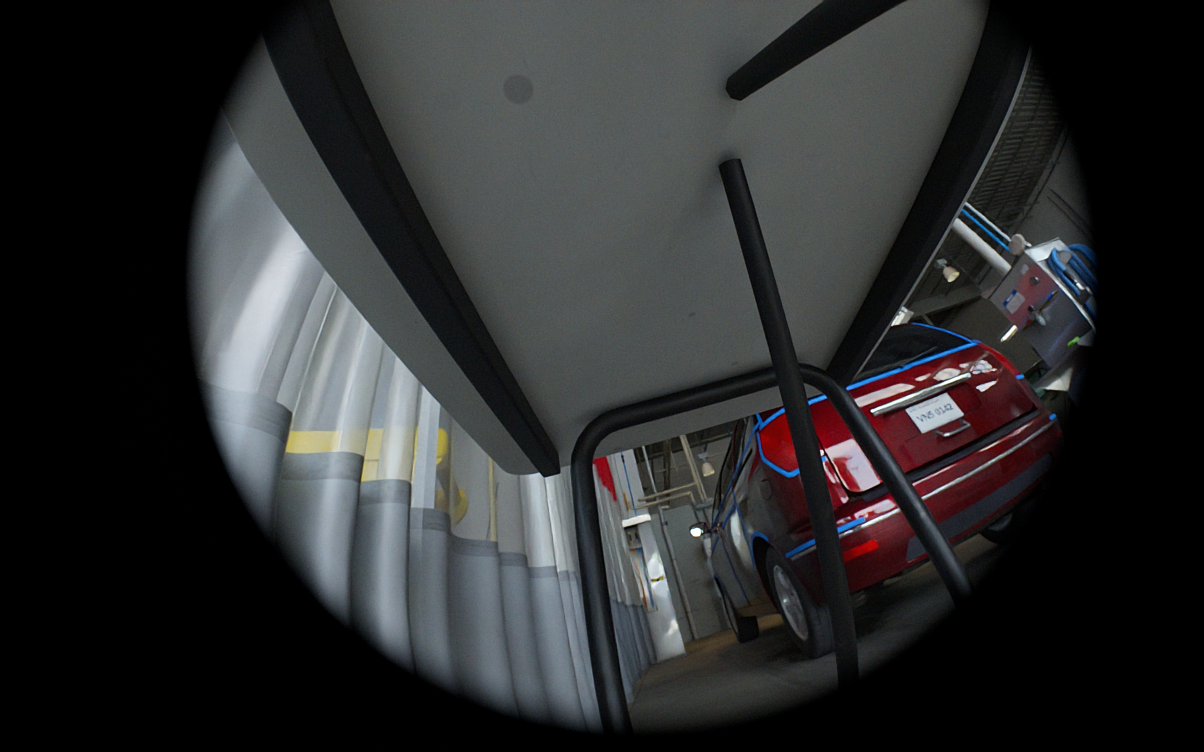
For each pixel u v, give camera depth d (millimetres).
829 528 221
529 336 336
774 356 238
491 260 270
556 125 216
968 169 283
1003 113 250
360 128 164
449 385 356
